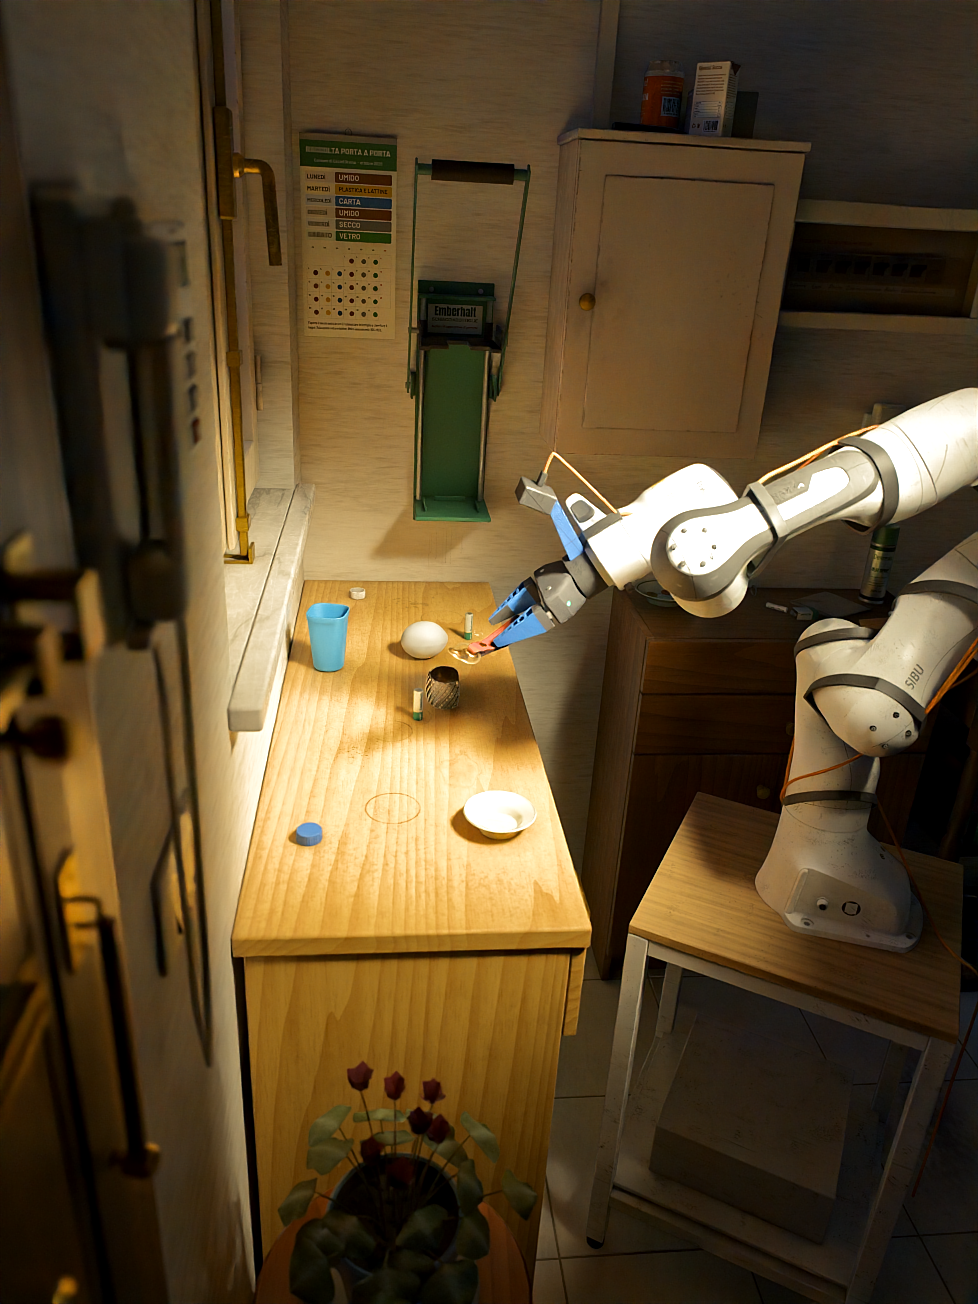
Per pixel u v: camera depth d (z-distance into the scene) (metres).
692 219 1.565
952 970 1.239
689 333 1.640
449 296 1.720
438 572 1.975
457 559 1.967
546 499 1.142
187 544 0.495
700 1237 1.439
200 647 0.816
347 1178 0.945
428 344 1.654
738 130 1.596
